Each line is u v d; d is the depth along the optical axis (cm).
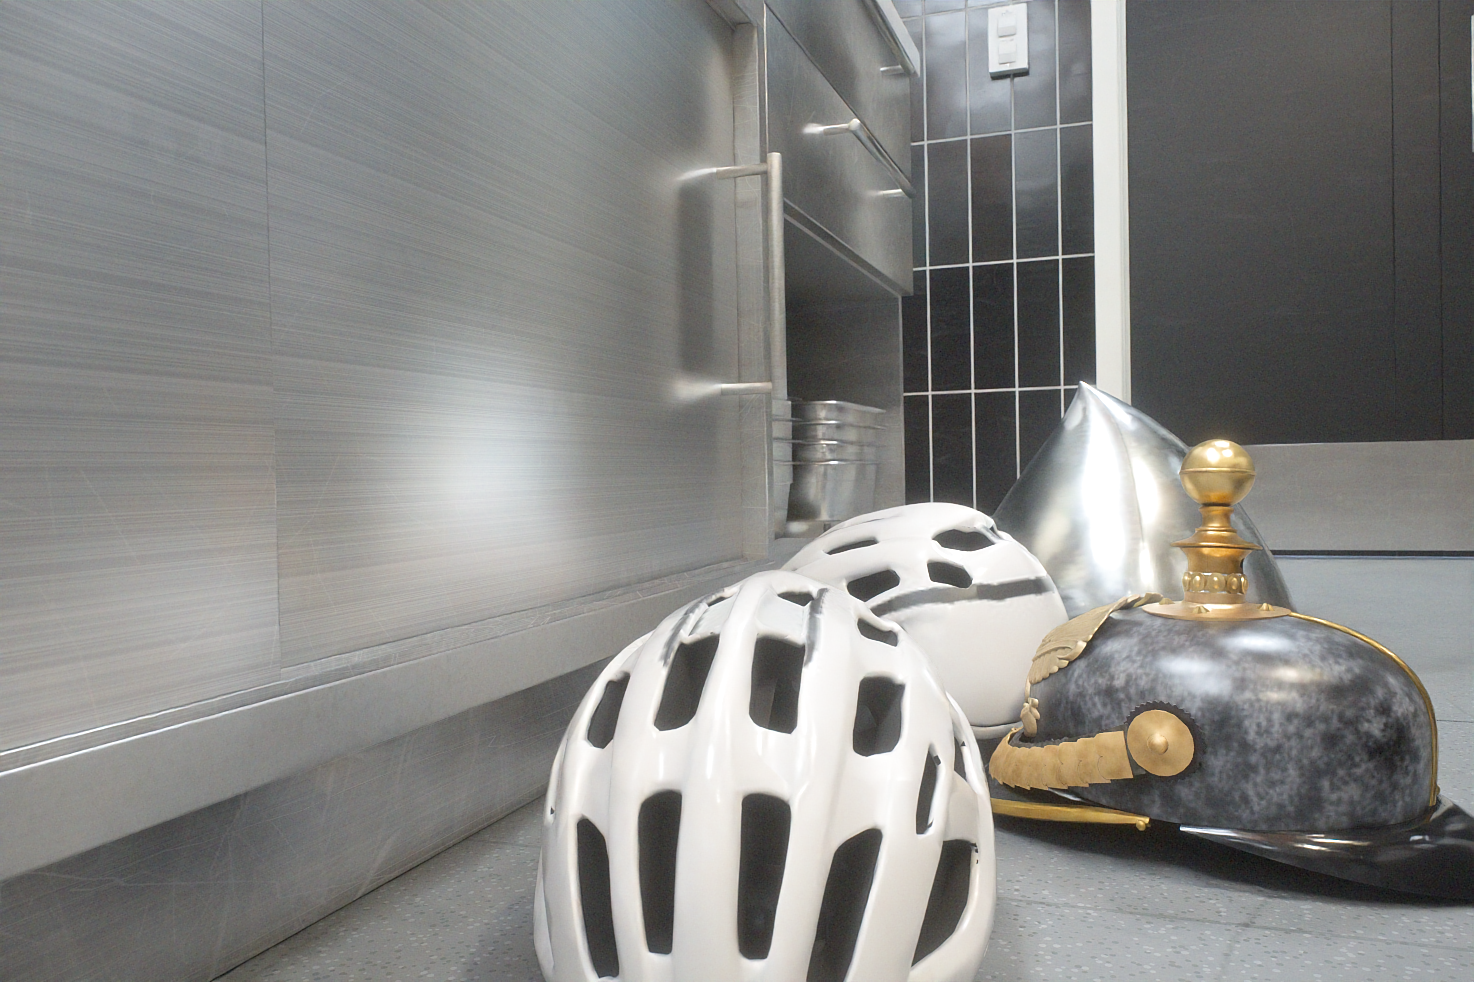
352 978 49.2
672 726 42.6
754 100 105.2
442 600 60.4
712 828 36.8
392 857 61.1
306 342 50.8
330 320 52.3
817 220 124.6
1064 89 254.0
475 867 62.9
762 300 105.4
